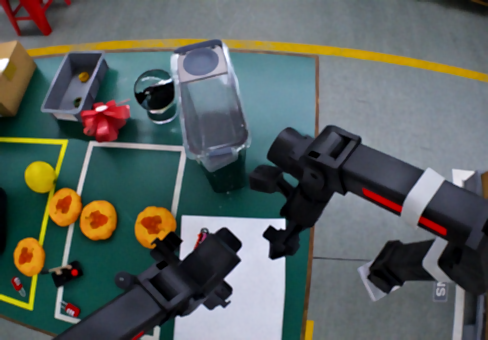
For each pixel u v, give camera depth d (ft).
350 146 1.522
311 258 2.551
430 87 5.813
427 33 6.277
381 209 5.123
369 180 1.408
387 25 6.372
